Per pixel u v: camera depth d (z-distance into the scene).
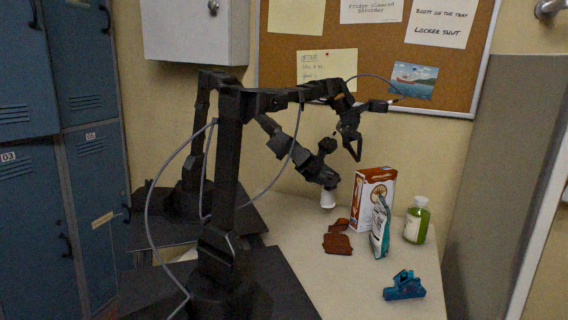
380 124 1.117
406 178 1.134
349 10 1.042
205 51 1.116
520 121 0.602
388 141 1.122
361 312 0.726
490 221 0.681
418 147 1.092
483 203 0.755
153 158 1.537
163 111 1.441
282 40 1.148
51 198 1.258
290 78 1.174
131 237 0.893
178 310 0.561
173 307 0.595
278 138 0.891
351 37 1.063
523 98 0.607
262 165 1.331
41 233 1.244
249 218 1.020
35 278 1.251
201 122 0.956
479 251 0.724
